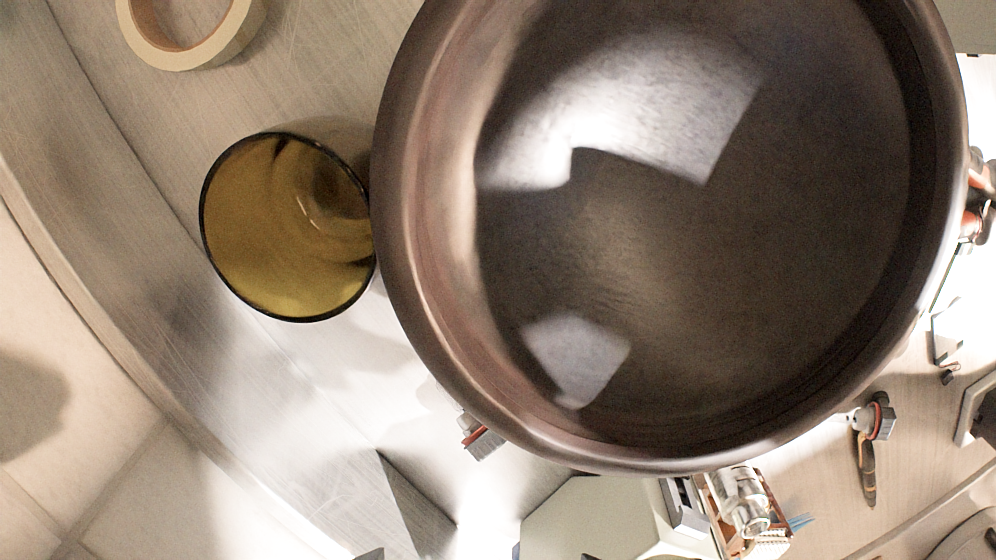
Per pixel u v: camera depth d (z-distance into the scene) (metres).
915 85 0.138
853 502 0.345
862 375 0.173
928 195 0.151
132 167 0.227
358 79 0.219
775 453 0.313
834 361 0.188
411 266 0.156
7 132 0.150
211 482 0.204
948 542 0.387
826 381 0.185
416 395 0.293
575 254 0.228
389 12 0.206
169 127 0.227
